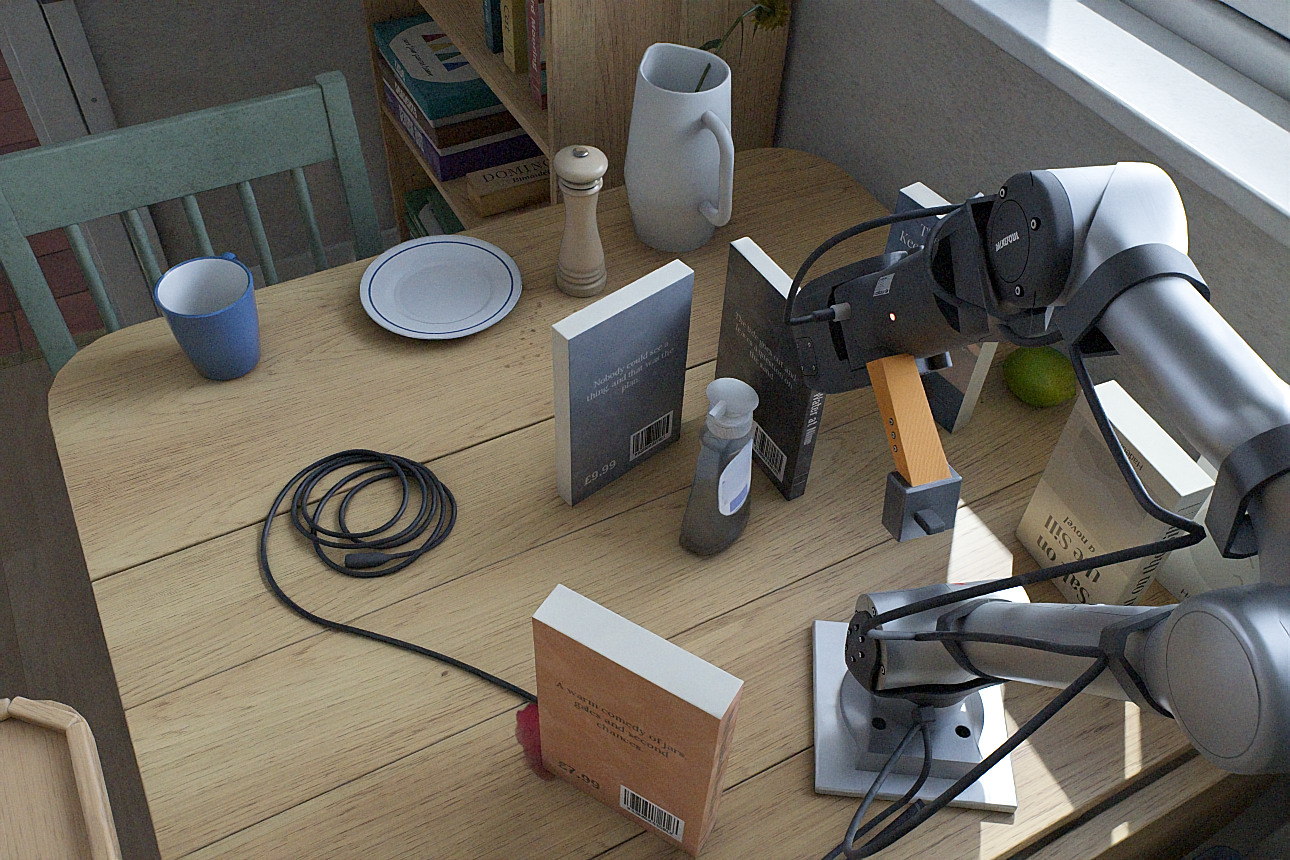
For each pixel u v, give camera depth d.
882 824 0.786
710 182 1.144
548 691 0.714
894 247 0.999
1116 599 0.860
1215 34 0.969
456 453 1.006
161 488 0.968
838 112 1.352
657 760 0.694
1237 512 0.418
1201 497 0.780
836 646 0.871
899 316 0.675
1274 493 0.409
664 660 0.641
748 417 0.843
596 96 1.287
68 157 1.087
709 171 1.135
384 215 2.239
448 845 0.766
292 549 0.929
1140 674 0.470
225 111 1.134
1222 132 0.891
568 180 1.052
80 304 2.229
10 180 1.074
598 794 0.781
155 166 1.131
